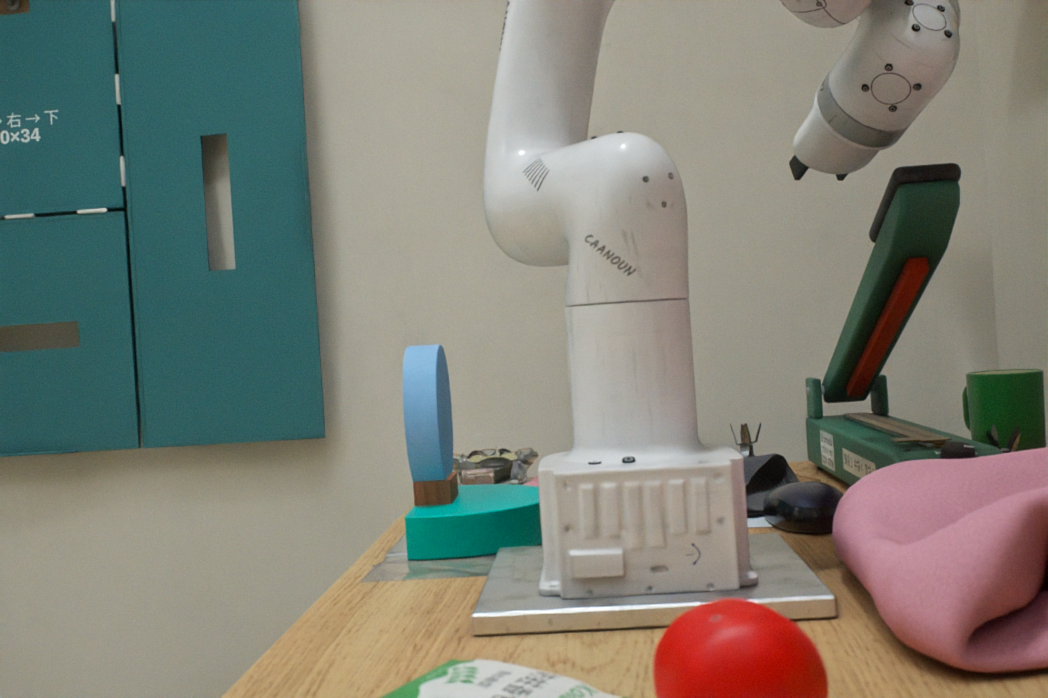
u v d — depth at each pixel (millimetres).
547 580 718
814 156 981
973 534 551
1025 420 1264
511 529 926
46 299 1575
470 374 1578
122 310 1569
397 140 1583
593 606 673
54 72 1575
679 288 743
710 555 689
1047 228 1346
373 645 669
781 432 1554
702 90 1559
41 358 1576
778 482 1138
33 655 1614
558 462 747
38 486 1613
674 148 1562
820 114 953
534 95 849
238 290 1560
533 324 1573
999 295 1518
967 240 1540
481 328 1577
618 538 692
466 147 1578
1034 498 550
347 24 1587
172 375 1565
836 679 553
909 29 869
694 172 1560
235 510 1597
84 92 1573
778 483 1137
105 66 1571
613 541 692
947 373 1542
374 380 1586
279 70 1557
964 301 1540
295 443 1592
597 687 565
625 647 632
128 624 1606
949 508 726
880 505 719
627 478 692
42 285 1576
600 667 598
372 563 916
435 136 1580
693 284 1561
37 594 1614
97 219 1571
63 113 1574
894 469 772
